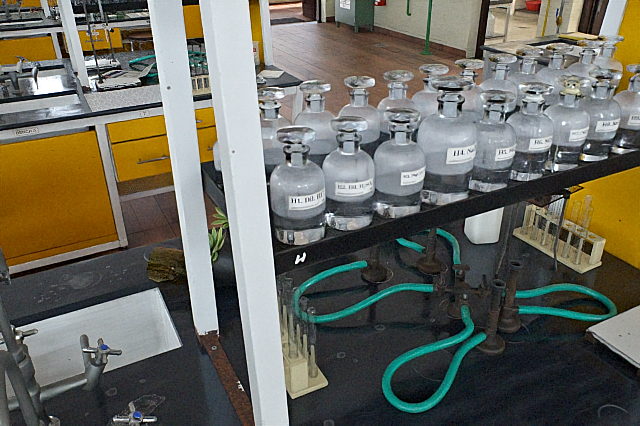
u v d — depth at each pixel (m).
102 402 0.943
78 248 2.737
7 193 2.400
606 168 0.903
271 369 0.704
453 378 0.944
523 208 1.529
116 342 1.274
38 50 4.351
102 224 2.714
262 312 0.665
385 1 7.699
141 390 0.965
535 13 8.679
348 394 0.948
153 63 2.895
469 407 0.919
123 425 0.900
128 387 0.971
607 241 1.329
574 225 1.302
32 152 2.341
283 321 1.062
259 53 3.124
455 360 0.967
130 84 2.680
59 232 2.632
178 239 1.413
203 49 3.430
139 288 1.248
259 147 0.584
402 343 1.057
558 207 1.428
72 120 2.338
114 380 0.987
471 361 1.013
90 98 2.528
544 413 0.907
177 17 0.748
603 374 0.981
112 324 1.251
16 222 2.501
